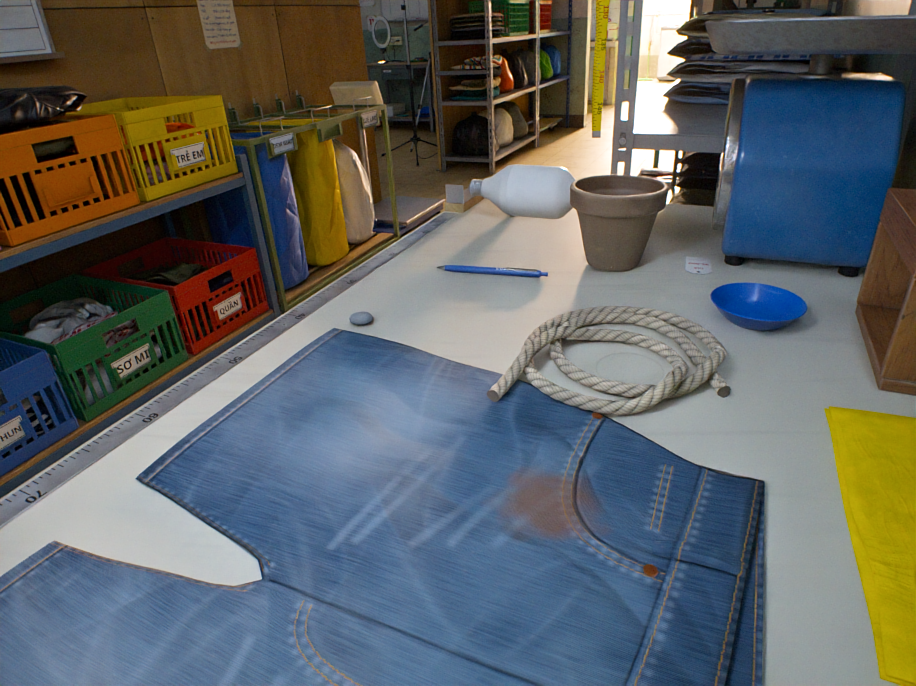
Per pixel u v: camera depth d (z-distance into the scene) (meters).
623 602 0.302
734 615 0.291
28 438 1.571
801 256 0.663
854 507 0.352
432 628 0.296
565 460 0.405
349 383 0.507
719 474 0.385
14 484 1.544
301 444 0.435
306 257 2.796
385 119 2.946
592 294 0.654
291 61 2.985
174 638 0.297
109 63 2.124
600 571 0.321
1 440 1.503
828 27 0.540
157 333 1.908
